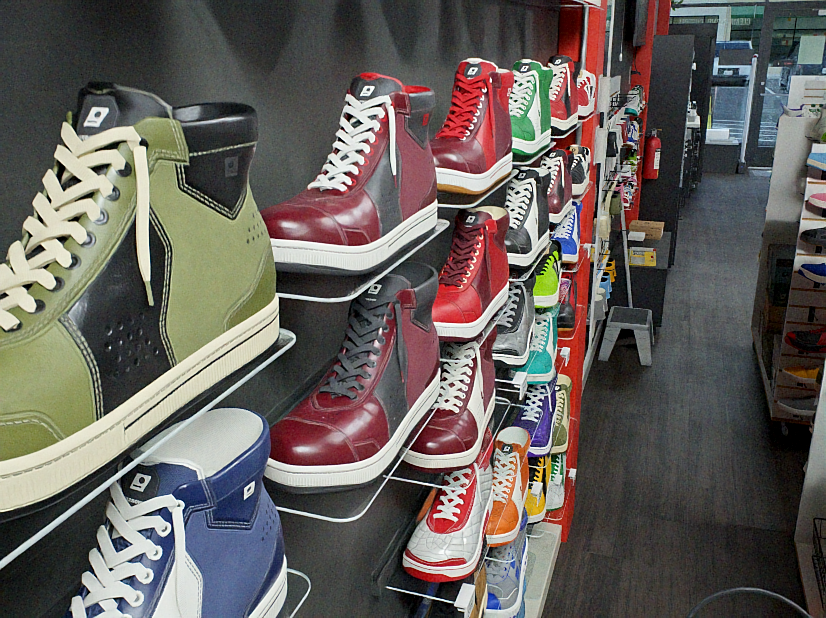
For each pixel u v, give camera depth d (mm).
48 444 348
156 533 469
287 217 647
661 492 3248
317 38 857
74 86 525
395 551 1263
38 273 377
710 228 7769
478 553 1279
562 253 2196
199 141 430
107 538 472
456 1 1340
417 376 864
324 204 682
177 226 431
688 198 9244
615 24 4083
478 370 1243
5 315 363
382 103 750
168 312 423
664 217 6040
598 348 4771
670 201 5990
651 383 4278
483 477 1356
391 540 1281
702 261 6618
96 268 387
